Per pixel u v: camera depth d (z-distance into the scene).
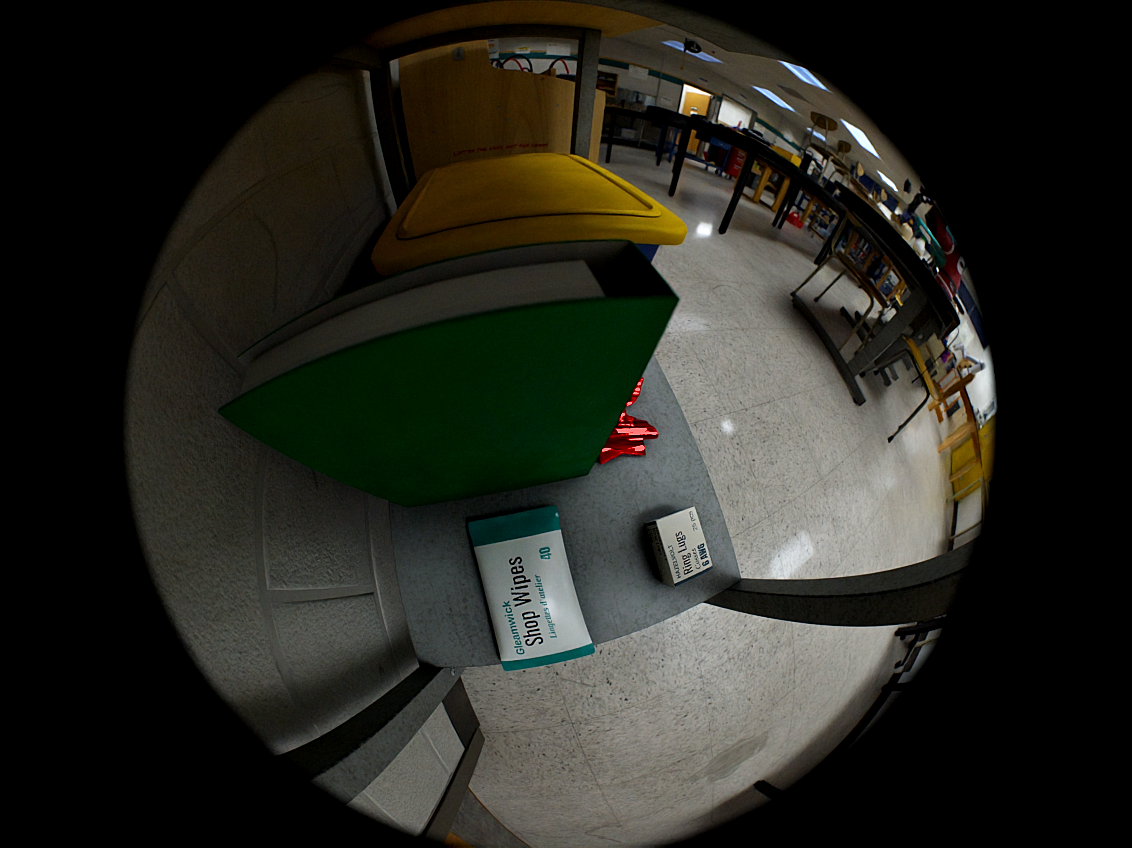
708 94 2.081
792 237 1.738
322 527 0.217
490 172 0.322
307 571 0.167
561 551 0.294
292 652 0.091
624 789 0.188
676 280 0.917
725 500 0.552
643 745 0.279
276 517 0.150
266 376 0.088
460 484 0.279
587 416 0.192
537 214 0.218
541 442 0.218
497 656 0.255
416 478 0.232
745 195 2.272
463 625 0.270
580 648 0.246
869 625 0.065
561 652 0.242
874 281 2.715
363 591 0.250
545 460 0.264
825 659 0.302
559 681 0.375
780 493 0.559
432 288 0.111
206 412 0.080
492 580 0.266
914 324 0.471
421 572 0.297
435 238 0.200
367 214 0.366
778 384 0.721
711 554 0.320
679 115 1.359
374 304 0.107
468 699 0.337
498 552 0.282
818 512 0.530
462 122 0.368
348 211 0.292
